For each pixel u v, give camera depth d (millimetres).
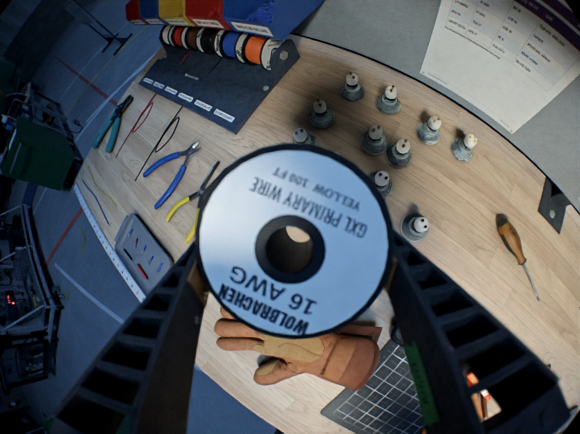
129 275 475
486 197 322
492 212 315
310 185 77
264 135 440
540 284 262
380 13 250
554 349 217
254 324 85
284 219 79
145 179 504
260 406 359
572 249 242
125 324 58
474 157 336
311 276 80
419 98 377
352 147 395
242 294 84
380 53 335
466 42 196
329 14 309
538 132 209
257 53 396
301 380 353
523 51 136
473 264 314
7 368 947
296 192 78
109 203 532
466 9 151
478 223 321
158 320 63
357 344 292
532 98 177
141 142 531
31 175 1392
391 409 301
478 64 212
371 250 76
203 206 83
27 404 2287
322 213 77
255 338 366
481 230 318
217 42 432
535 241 279
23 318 1267
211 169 451
